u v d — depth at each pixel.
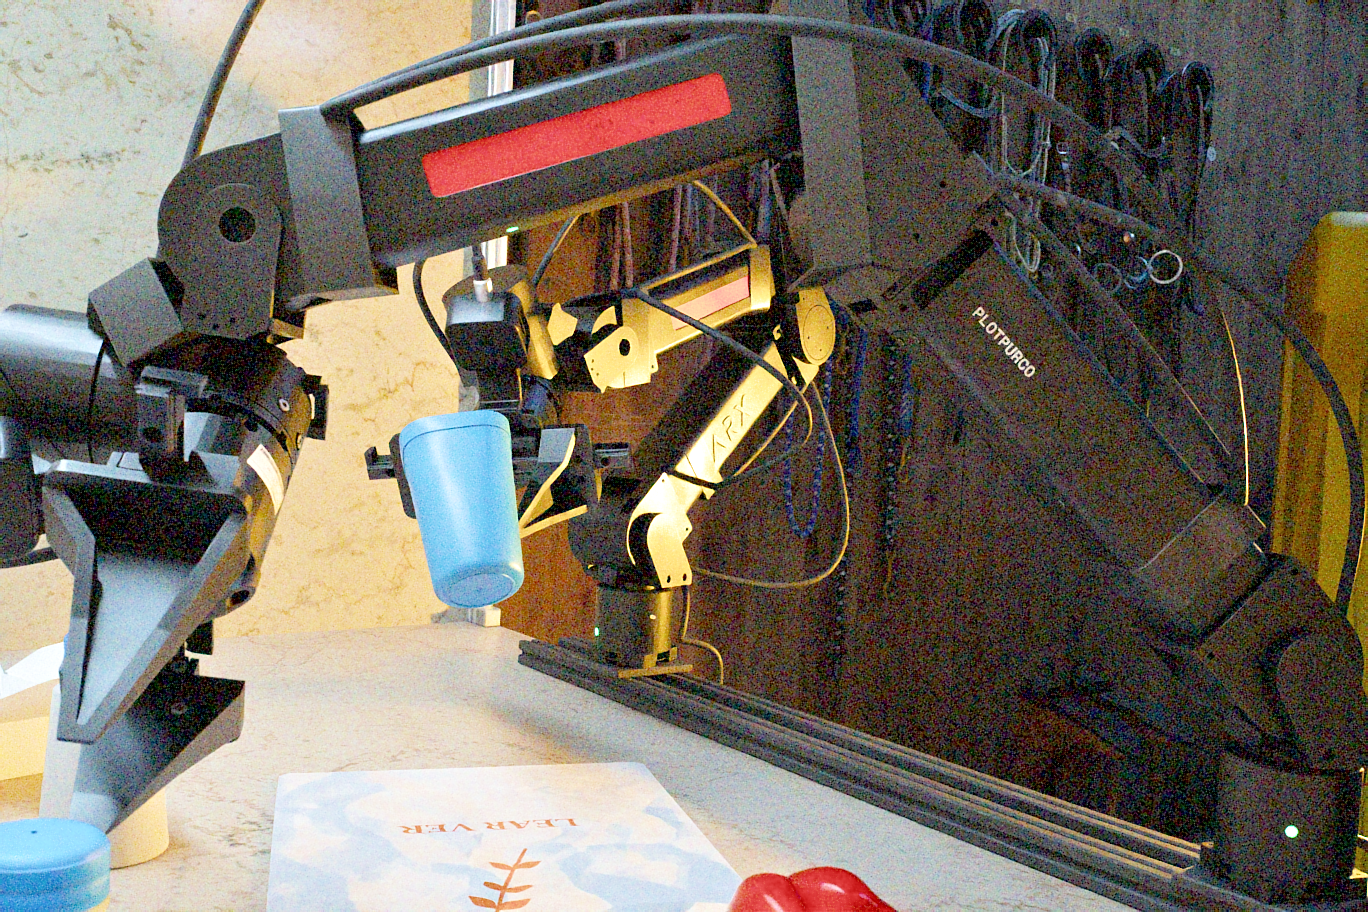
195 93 1.151
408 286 1.274
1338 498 1.785
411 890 0.605
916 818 0.741
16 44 1.065
